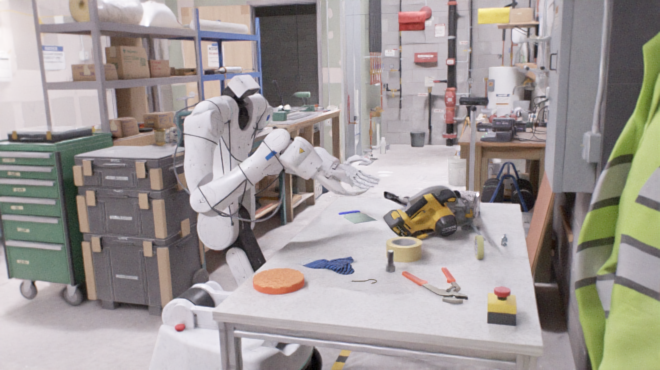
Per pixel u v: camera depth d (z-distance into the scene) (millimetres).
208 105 1893
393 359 2689
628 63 1912
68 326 3121
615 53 1917
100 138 3459
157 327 3082
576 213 2737
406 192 6066
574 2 2091
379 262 1837
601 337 970
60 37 6023
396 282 1669
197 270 3417
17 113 5531
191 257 3368
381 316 1450
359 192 1819
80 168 3155
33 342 2949
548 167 2484
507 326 1378
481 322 1402
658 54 838
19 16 5512
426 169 7302
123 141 3688
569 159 2205
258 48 5720
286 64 9822
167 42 7905
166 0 7791
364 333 1396
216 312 1504
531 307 1479
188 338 2139
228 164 2109
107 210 3173
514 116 4085
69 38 6145
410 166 7536
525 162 6464
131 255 3186
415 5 9007
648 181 836
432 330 1368
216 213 1847
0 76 5324
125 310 3307
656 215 831
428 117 9087
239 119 2079
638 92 1920
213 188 1802
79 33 3966
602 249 942
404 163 7765
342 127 7400
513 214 2357
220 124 1899
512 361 1325
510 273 1715
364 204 2584
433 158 8097
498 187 4270
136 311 3290
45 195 3219
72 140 3235
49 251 3293
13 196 3295
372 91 8837
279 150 1801
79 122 6336
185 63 7611
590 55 2111
